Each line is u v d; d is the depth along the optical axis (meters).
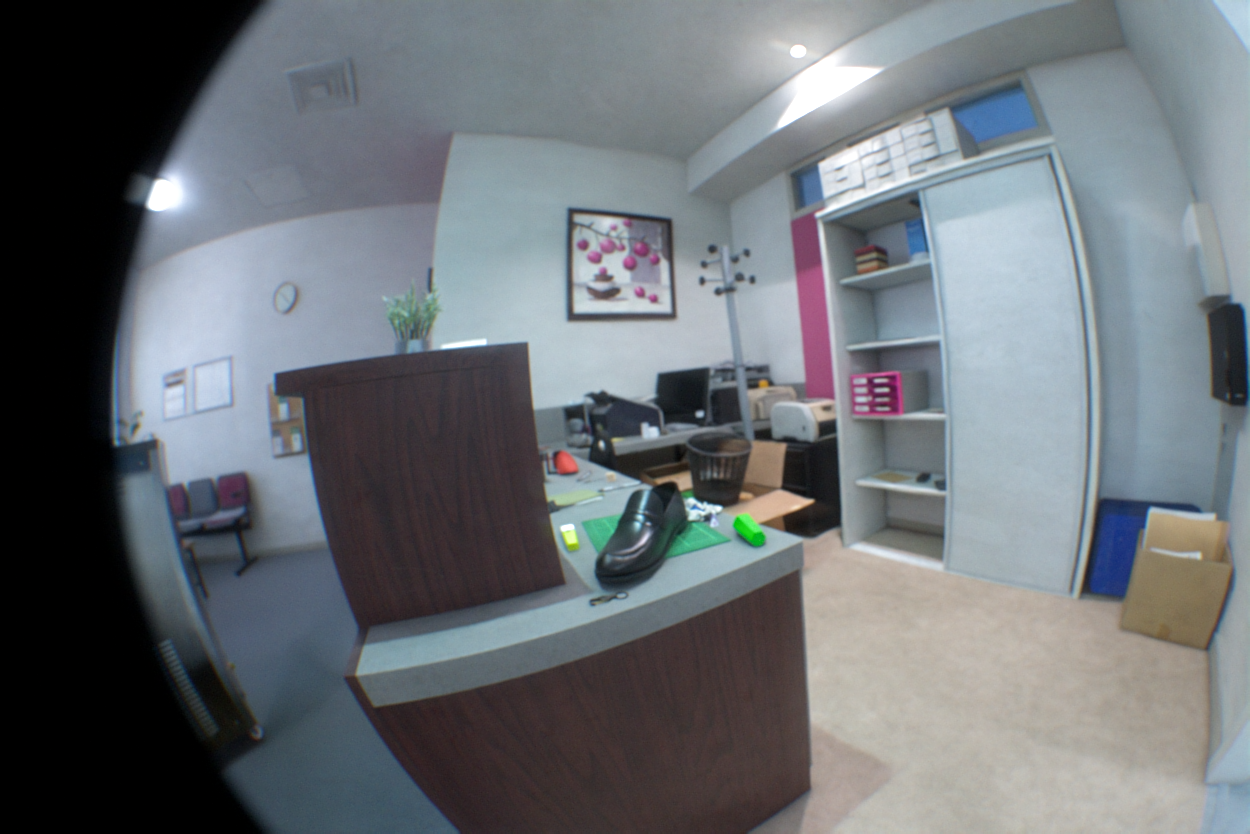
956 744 0.783
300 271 1.736
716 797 0.544
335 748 0.429
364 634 0.300
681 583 0.539
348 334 2.190
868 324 2.401
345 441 0.325
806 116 2.101
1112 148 1.165
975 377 1.635
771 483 2.253
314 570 1.551
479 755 0.304
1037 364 1.409
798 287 2.919
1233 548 0.688
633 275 2.840
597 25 1.334
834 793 0.702
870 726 0.933
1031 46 1.148
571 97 1.917
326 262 1.929
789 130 2.266
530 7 1.038
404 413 0.385
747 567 0.593
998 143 1.618
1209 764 0.258
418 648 0.312
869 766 0.778
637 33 1.477
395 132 1.480
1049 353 1.363
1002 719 0.821
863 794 0.684
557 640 0.402
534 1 1.007
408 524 0.383
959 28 1.205
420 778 0.235
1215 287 0.793
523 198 2.247
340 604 1.281
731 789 0.568
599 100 2.031
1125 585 1.167
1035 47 1.145
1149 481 1.321
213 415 1.079
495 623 0.402
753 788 0.604
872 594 1.730
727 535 0.721
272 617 0.850
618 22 1.353
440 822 0.405
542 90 1.752
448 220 1.916
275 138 0.690
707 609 0.546
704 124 2.570
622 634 0.459
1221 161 0.492
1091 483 1.250
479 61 1.273
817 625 1.535
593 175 2.569
